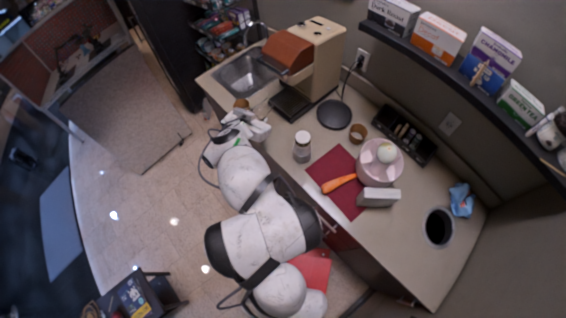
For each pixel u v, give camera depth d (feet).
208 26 4.388
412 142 2.928
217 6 3.434
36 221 5.807
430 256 2.133
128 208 5.997
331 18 2.905
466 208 2.133
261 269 1.035
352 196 2.696
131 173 6.662
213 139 2.245
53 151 7.908
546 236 0.935
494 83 1.220
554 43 0.714
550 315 0.493
